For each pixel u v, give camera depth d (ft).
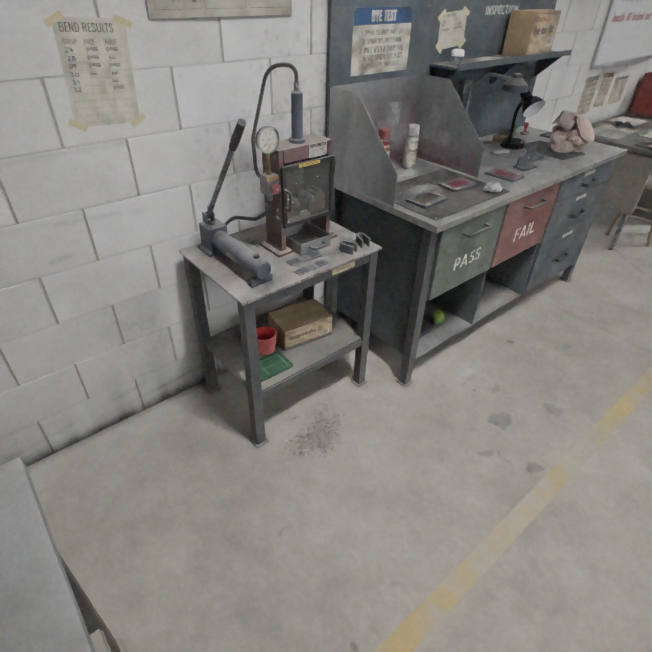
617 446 6.886
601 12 10.234
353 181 6.889
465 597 5.163
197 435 6.908
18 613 2.293
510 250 7.845
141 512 5.906
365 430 7.043
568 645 4.807
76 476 6.310
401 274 7.079
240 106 5.911
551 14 8.166
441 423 7.181
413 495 6.171
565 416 7.343
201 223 5.998
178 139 5.606
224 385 7.760
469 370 8.169
